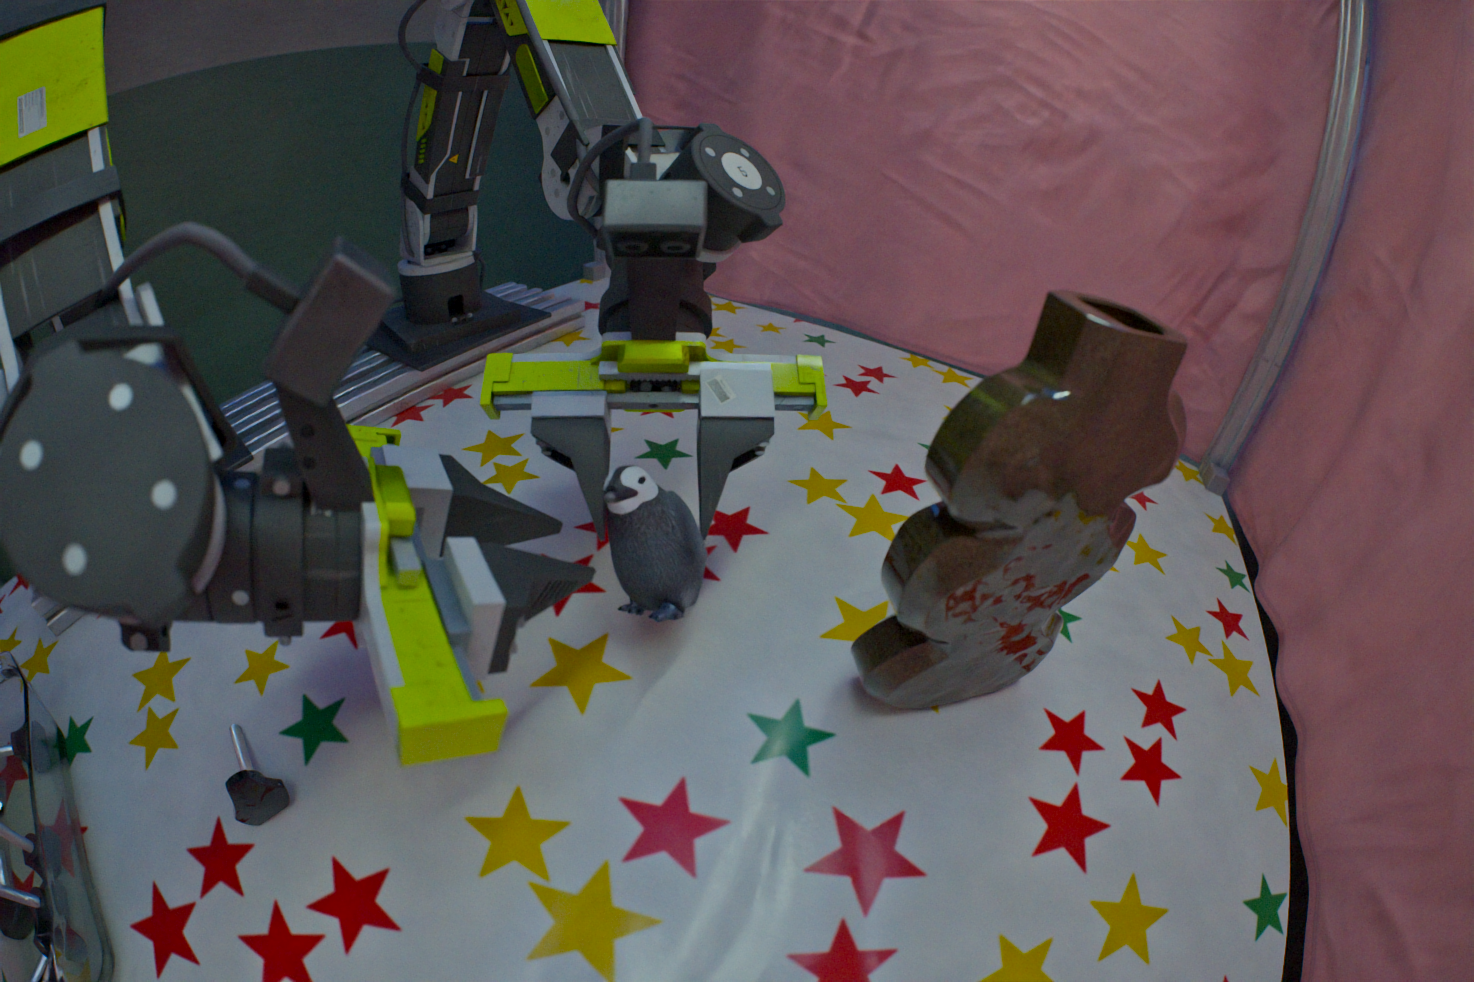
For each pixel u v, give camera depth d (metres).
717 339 0.698
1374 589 0.203
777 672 0.308
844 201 0.684
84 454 0.065
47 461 0.056
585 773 0.246
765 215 0.258
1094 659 0.320
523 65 0.273
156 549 0.075
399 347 0.525
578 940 0.175
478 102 0.387
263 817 0.176
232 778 0.168
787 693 0.297
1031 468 0.173
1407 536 0.179
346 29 0.724
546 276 1.639
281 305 0.115
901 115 0.575
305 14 0.624
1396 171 0.189
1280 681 0.281
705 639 0.324
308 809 0.194
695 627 0.331
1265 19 0.251
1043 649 0.266
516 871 0.198
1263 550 0.408
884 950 0.178
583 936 0.177
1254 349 0.464
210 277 0.754
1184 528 0.452
